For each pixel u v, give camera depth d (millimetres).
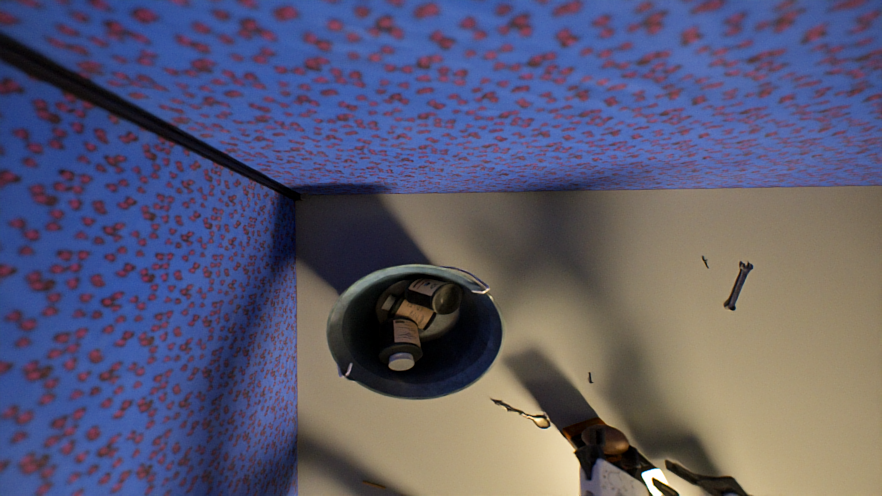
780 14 221
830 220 789
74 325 282
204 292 451
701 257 784
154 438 361
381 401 765
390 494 753
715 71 289
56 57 254
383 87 306
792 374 768
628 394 765
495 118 378
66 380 274
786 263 783
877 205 791
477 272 782
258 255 604
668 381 767
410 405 764
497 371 769
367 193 785
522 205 792
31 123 255
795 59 273
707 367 769
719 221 789
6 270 237
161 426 371
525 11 215
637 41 247
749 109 366
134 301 341
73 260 282
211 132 404
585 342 772
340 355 549
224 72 277
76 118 289
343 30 229
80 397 285
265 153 485
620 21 225
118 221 326
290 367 733
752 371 768
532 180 683
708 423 761
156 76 281
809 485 753
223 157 482
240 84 296
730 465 756
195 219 438
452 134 424
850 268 782
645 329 774
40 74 256
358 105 340
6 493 233
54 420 264
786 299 778
